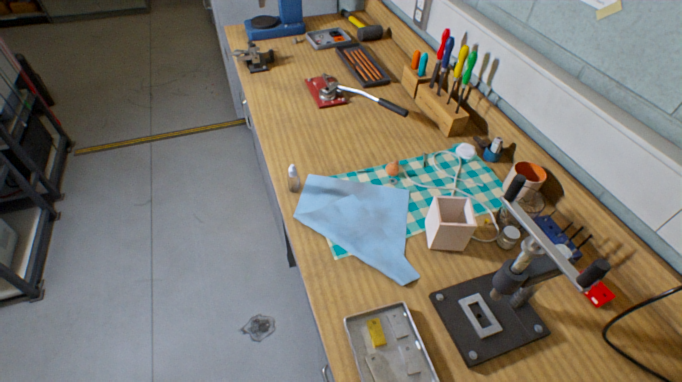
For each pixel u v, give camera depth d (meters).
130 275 1.746
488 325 0.695
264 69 1.330
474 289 0.746
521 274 0.565
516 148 1.004
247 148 2.387
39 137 2.097
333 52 1.449
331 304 0.733
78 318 1.599
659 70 0.655
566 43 0.815
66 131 2.460
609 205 0.808
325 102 1.192
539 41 0.880
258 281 1.741
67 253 1.820
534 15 0.877
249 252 1.849
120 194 2.091
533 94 0.874
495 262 0.809
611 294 0.739
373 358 0.649
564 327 0.713
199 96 2.779
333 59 1.411
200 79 2.942
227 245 1.874
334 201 0.915
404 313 0.719
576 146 0.796
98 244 1.860
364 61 1.382
